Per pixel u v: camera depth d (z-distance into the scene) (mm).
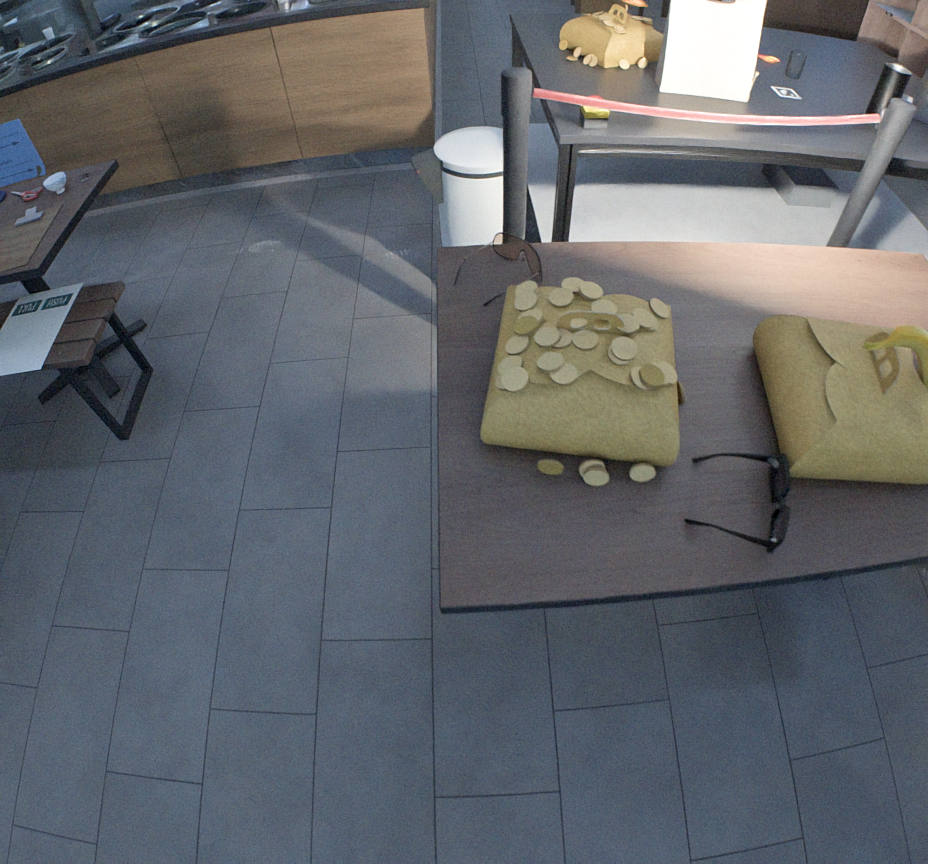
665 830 1128
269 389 1937
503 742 1276
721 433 851
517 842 1139
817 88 1658
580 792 1196
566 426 781
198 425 1865
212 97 2334
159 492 1718
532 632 1430
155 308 2241
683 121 1445
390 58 2260
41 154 2427
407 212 2504
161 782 1221
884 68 1384
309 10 2045
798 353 810
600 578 732
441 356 965
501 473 830
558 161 1497
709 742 1235
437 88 3361
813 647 1342
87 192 1522
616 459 821
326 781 1233
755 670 1325
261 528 1634
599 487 809
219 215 2620
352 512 1653
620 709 1303
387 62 2276
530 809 1181
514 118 1184
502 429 803
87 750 1257
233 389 1948
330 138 2589
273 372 1982
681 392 858
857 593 1412
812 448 726
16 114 2209
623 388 764
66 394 1993
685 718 1275
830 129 1457
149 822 1161
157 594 1520
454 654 1407
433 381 1918
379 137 2604
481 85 3362
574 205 2091
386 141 2626
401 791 1217
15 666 1384
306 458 1767
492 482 823
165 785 1217
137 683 1369
